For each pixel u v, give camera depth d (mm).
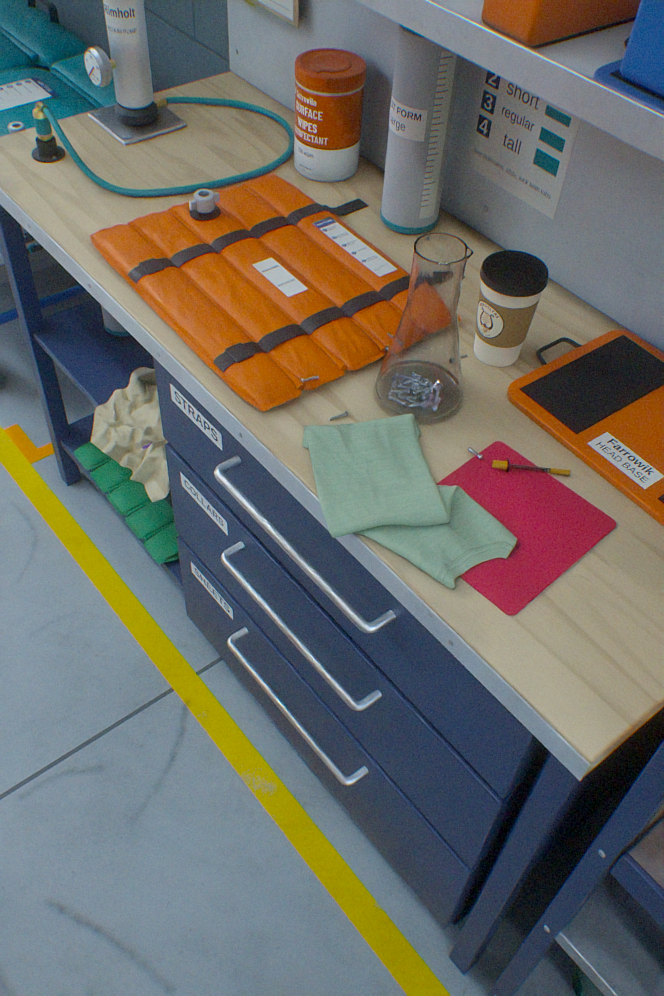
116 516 2277
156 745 1878
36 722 1899
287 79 1792
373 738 1403
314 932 1652
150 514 2045
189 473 1518
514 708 995
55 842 1737
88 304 2046
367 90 1624
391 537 1093
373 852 1753
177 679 1980
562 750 956
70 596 2111
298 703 1615
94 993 1570
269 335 1316
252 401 1242
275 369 1272
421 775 1318
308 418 1241
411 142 1427
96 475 2126
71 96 2110
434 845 1404
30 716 1907
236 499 1271
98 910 1660
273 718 1779
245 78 1903
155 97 1841
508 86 1372
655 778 887
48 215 1540
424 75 1347
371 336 1339
